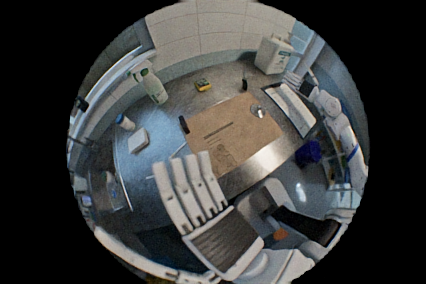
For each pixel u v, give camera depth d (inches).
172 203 3.47
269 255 2.65
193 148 12.88
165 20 4.09
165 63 12.40
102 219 7.98
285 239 35.82
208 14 5.45
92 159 11.78
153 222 10.17
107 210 12.13
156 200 11.15
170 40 8.44
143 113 14.60
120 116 10.17
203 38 10.63
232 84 16.19
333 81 21.05
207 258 2.26
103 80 7.01
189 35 9.01
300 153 42.46
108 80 7.86
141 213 10.37
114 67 7.08
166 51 10.17
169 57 11.66
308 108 15.78
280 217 17.94
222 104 14.66
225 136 13.34
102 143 12.96
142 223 9.88
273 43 9.66
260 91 15.97
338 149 31.43
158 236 36.19
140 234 34.79
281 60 13.37
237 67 17.94
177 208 3.49
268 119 14.19
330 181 40.40
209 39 11.24
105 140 13.15
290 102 15.51
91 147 10.30
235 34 11.19
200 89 15.06
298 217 13.23
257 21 7.52
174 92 15.67
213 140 13.18
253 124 13.88
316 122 14.93
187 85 16.09
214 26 8.47
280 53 11.26
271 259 2.25
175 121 14.08
